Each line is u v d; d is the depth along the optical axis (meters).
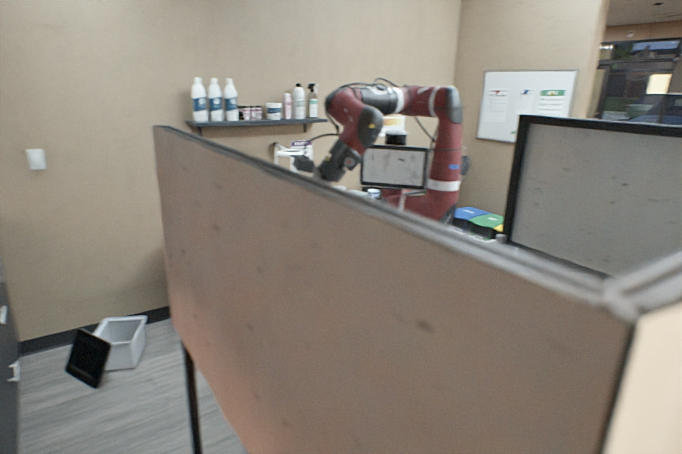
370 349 0.524
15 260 2.668
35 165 2.588
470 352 0.393
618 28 9.414
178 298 1.390
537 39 3.503
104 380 2.619
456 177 1.541
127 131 2.808
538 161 2.207
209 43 2.935
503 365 0.366
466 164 4.067
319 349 0.627
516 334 0.350
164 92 2.865
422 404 0.459
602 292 0.319
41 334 2.857
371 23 3.573
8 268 2.659
